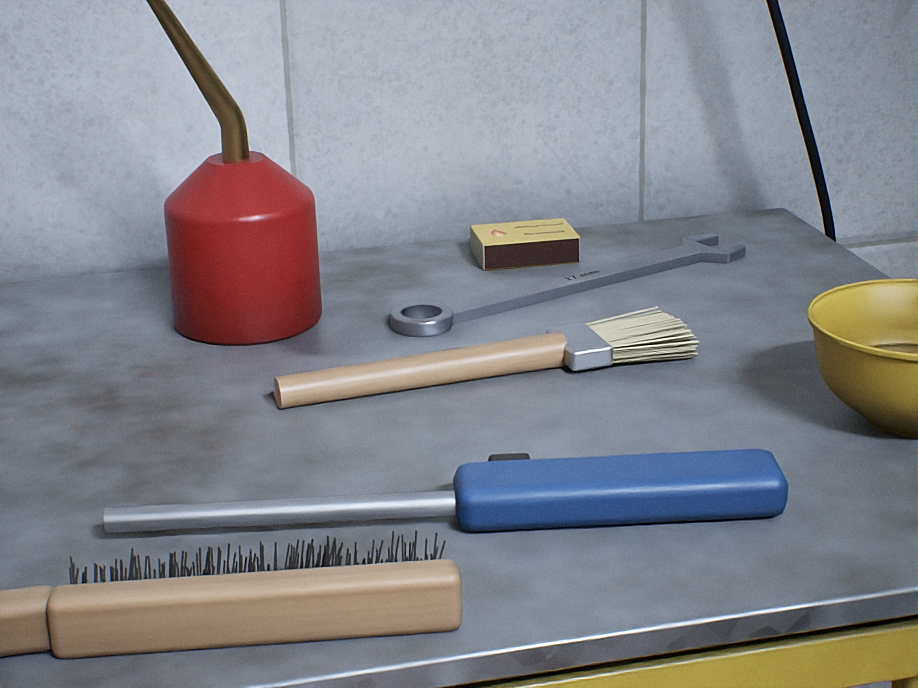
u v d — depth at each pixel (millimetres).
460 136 912
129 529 585
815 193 974
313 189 903
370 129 899
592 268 847
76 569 573
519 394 708
